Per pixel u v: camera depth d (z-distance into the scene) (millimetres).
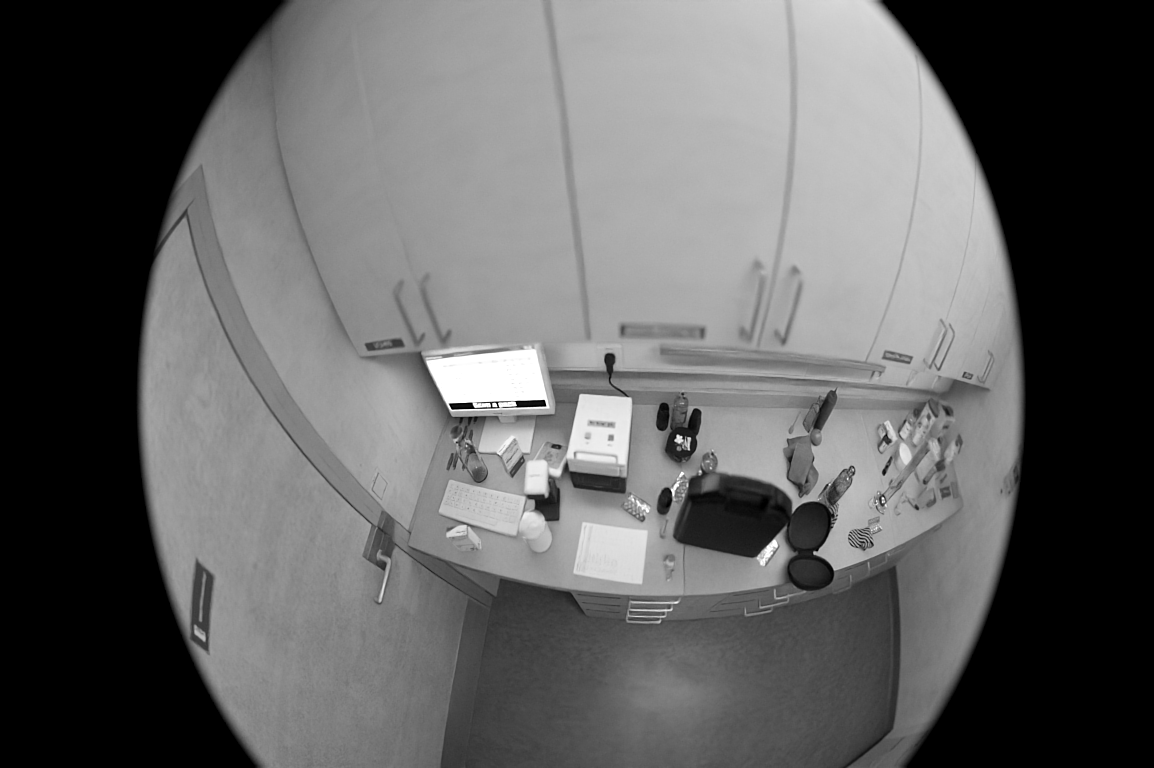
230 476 262
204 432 189
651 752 976
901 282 322
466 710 1113
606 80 289
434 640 999
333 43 165
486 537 936
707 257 444
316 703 319
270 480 392
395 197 419
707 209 391
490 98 313
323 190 383
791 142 280
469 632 1299
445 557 899
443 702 946
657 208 408
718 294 484
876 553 612
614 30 234
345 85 240
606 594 809
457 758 894
